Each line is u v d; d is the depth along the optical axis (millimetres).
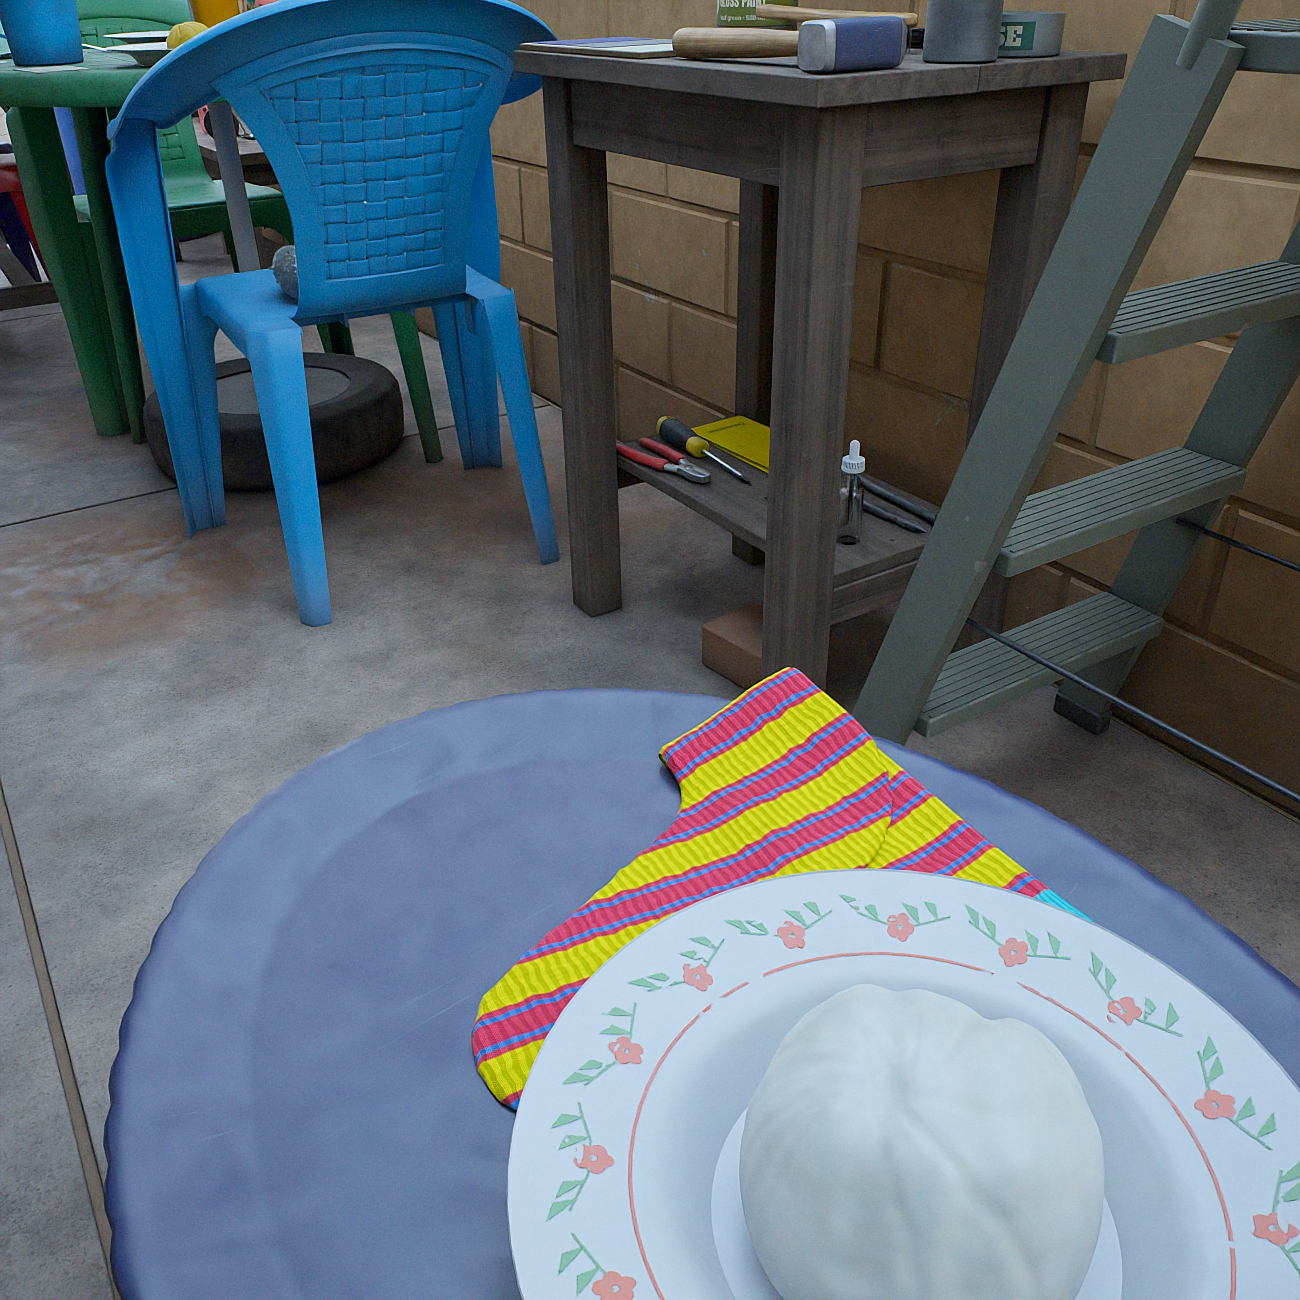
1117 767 1347
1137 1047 385
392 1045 428
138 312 1705
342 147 1416
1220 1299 314
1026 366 877
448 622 1679
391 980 455
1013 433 903
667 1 1763
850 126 1006
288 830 523
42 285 2777
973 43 1024
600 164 1383
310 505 1613
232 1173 381
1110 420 1309
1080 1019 397
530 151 2256
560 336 1503
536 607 1712
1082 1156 317
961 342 1463
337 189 1450
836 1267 307
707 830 523
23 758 1407
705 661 1551
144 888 1202
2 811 1326
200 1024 430
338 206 1466
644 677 1538
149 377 2735
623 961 414
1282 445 1147
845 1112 316
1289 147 1057
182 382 1832
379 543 1915
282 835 520
